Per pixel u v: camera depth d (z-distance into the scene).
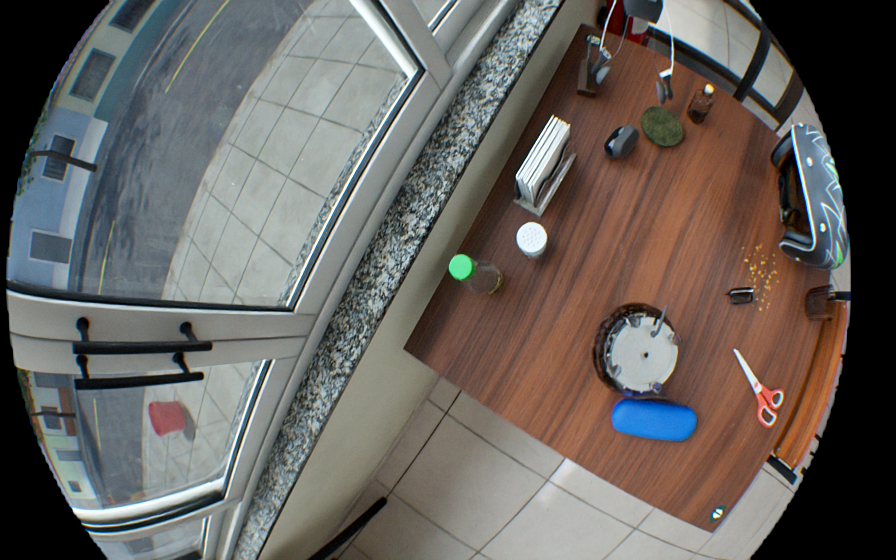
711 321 0.419
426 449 1.347
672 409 0.402
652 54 0.474
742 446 0.354
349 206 0.442
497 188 0.577
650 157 0.478
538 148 0.445
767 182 0.373
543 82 0.663
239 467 0.505
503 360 0.547
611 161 0.505
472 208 0.696
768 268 0.373
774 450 0.349
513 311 0.549
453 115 0.490
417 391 1.163
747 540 0.596
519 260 0.553
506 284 0.557
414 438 1.372
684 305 0.442
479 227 0.583
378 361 0.696
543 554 1.096
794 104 0.448
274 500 0.562
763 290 0.376
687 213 0.448
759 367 0.365
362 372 0.653
